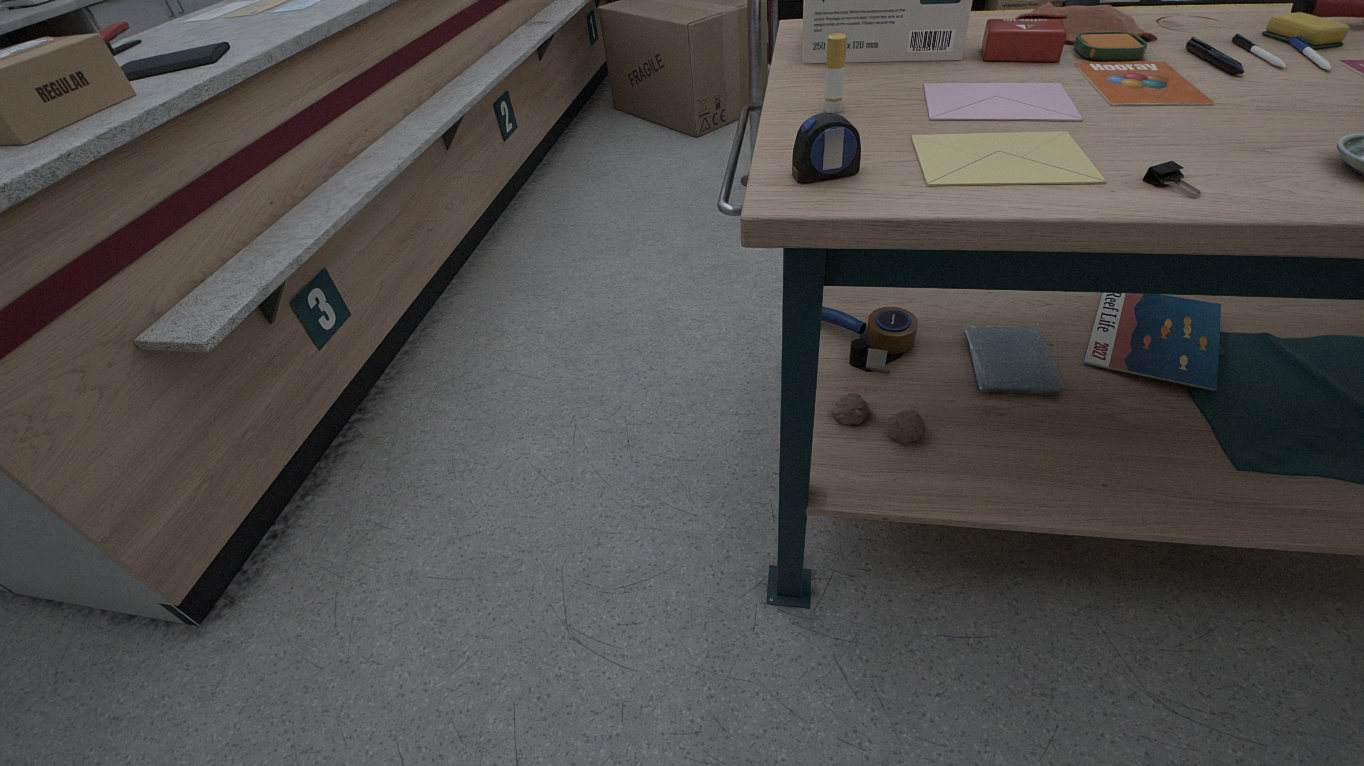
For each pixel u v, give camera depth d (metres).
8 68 1.039
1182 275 0.710
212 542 1.377
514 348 2.000
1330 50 0.891
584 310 2.116
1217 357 1.211
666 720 1.149
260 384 1.489
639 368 1.874
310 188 1.611
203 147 1.309
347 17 1.661
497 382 1.887
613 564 1.399
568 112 3.367
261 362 1.489
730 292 2.114
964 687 1.140
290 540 1.526
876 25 0.965
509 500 1.556
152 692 1.268
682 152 2.984
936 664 1.175
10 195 0.954
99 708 1.250
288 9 1.758
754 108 1.167
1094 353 1.280
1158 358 1.238
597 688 1.202
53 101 1.108
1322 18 0.910
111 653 1.340
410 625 1.333
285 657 1.302
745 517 1.457
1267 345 1.253
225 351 1.390
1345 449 1.057
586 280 2.249
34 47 1.137
